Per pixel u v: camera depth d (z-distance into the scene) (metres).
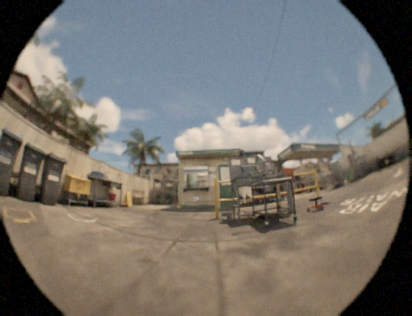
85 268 0.253
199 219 2.330
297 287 0.196
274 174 1.626
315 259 0.316
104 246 0.591
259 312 0.146
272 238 0.866
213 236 1.198
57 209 0.898
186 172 5.198
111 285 0.234
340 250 0.240
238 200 1.913
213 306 0.222
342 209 0.793
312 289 0.138
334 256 0.235
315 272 0.222
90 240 0.586
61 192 1.446
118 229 1.111
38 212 0.433
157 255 0.681
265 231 1.118
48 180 0.928
